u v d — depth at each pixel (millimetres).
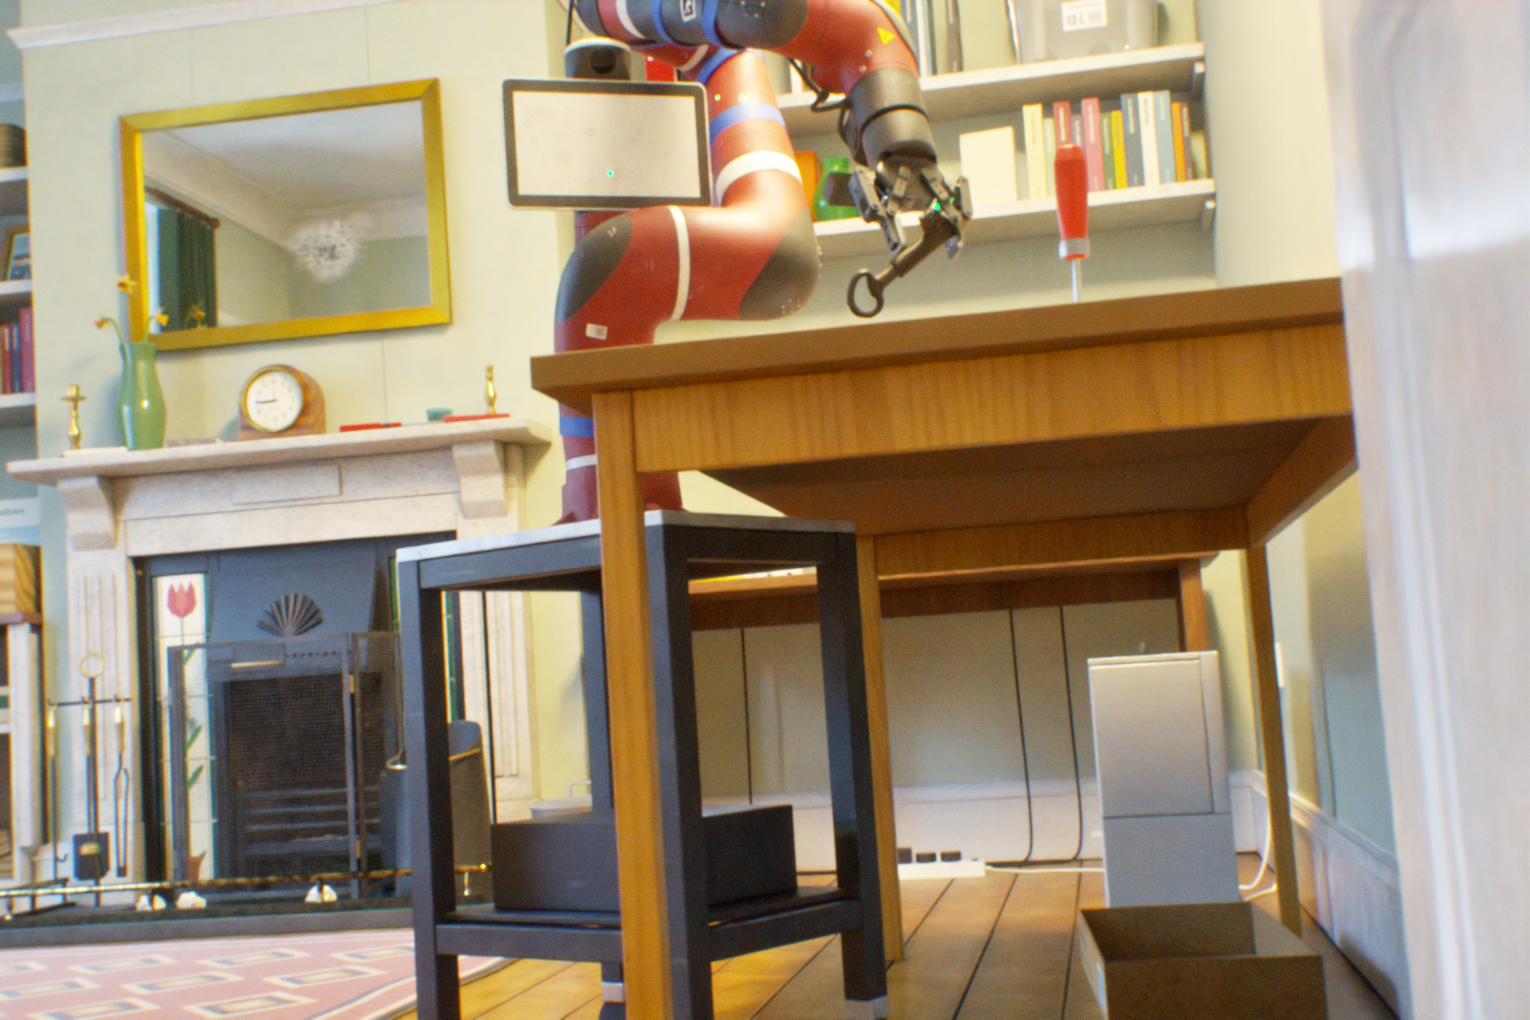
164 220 4800
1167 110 4497
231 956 3713
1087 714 4654
